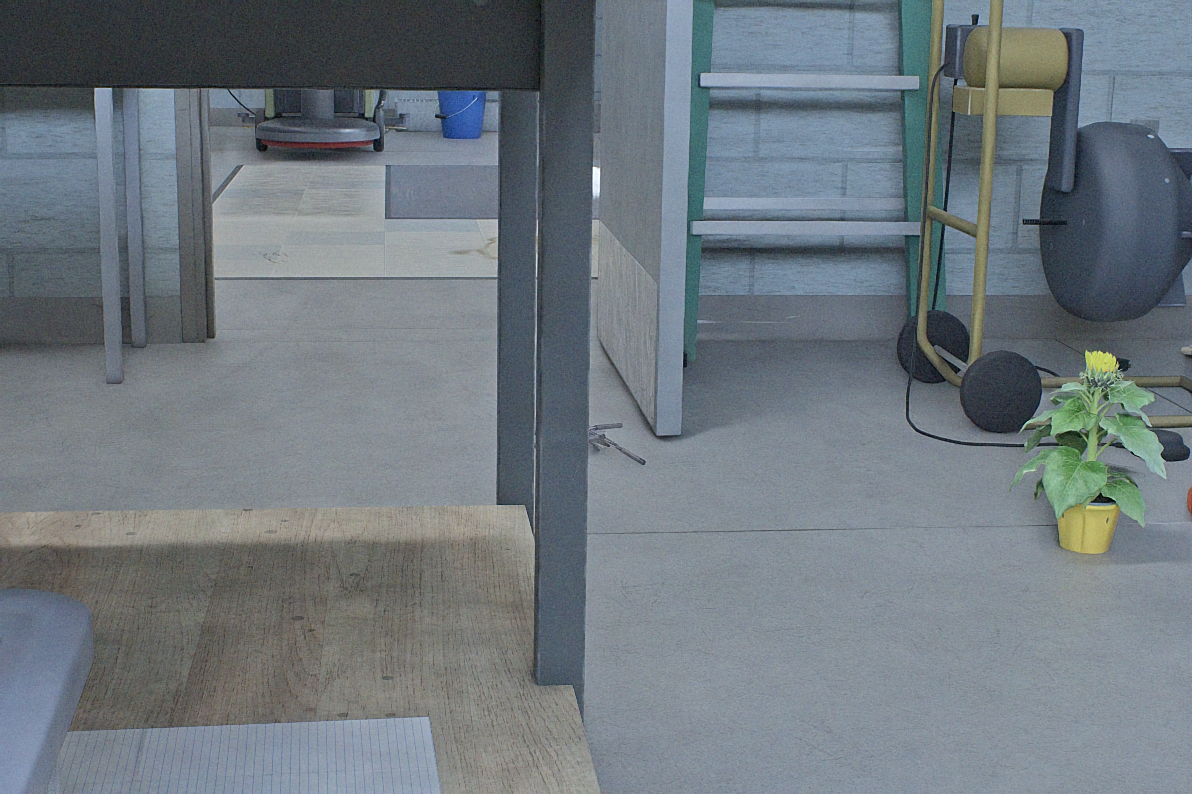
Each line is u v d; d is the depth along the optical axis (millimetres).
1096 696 2017
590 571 2424
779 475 2920
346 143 7905
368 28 1372
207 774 1299
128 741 1352
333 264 5010
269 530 1884
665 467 2957
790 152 3969
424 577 1744
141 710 1412
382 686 1470
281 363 3711
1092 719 1952
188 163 3818
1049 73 3234
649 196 3168
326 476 2867
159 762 1317
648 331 3186
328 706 1427
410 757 1335
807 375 3684
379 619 1626
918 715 1957
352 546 1836
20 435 3088
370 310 4330
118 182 3818
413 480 2853
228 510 1952
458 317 4259
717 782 1783
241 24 1361
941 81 3971
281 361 3730
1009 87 3252
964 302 4089
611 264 3710
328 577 1738
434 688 1468
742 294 4029
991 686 2042
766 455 3044
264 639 1571
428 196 6624
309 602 1667
